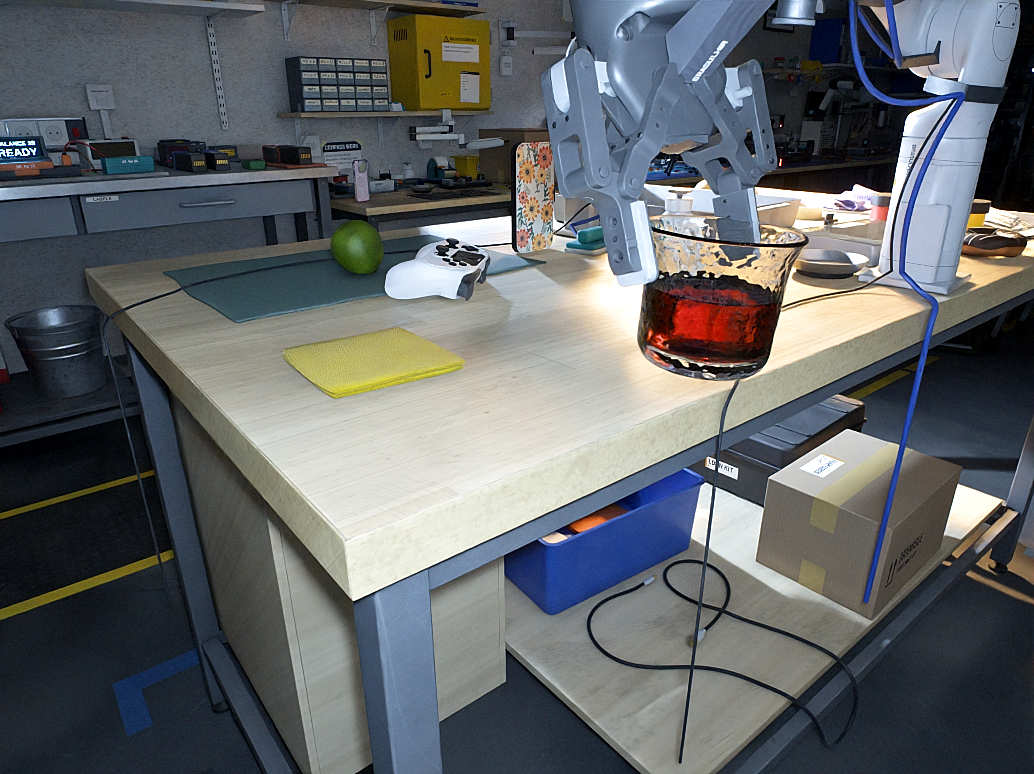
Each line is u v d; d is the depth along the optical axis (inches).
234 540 37.55
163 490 43.63
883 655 47.84
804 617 49.31
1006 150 235.39
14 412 84.60
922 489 50.70
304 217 117.98
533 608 50.52
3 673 54.94
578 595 50.37
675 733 40.18
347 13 115.01
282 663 35.45
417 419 19.86
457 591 39.54
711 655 45.96
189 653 57.06
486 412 20.29
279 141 114.28
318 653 34.49
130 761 47.40
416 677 18.16
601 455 18.75
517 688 53.45
